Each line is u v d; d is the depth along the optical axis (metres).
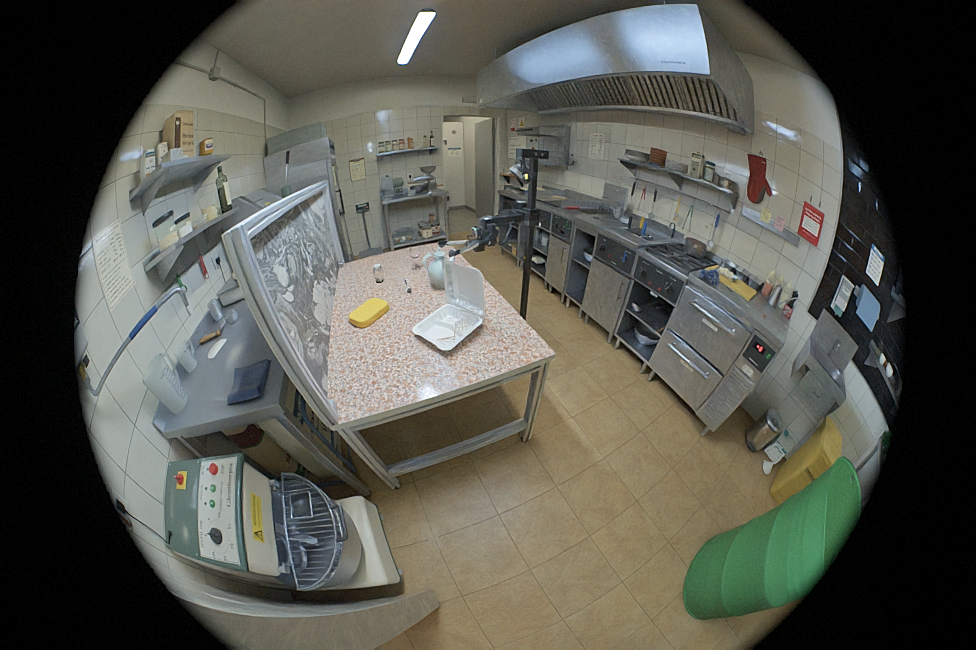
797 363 0.792
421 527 0.981
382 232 3.644
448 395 0.826
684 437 1.297
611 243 1.679
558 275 2.384
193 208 0.617
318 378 0.733
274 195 1.277
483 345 0.989
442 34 1.229
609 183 2.149
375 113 2.496
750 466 0.979
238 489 0.353
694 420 1.385
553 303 2.525
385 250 3.748
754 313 0.870
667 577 0.630
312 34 0.613
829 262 0.506
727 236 1.282
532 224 1.391
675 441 1.287
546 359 0.947
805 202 0.541
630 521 0.949
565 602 0.654
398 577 0.673
